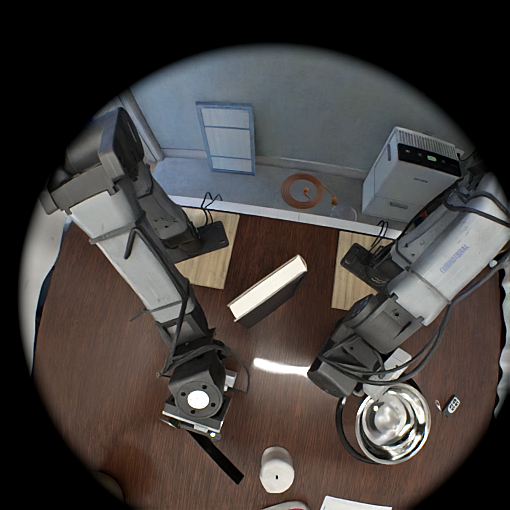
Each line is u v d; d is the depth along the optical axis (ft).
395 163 3.429
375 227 2.002
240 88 3.535
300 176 5.294
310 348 1.781
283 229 1.984
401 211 4.600
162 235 1.358
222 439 1.643
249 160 4.929
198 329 1.038
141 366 1.749
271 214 2.024
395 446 1.547
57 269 1.916
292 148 4.781
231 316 1.831
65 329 1.803
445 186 3.589
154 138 4.827
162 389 1.715
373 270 1.703
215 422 1.129
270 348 1.781
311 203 5.139
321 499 1.547
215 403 0.901
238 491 1.562
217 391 0.892
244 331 1.807
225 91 3.616
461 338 1.791
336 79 3.119
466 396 1.691
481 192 0.589
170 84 3.469
